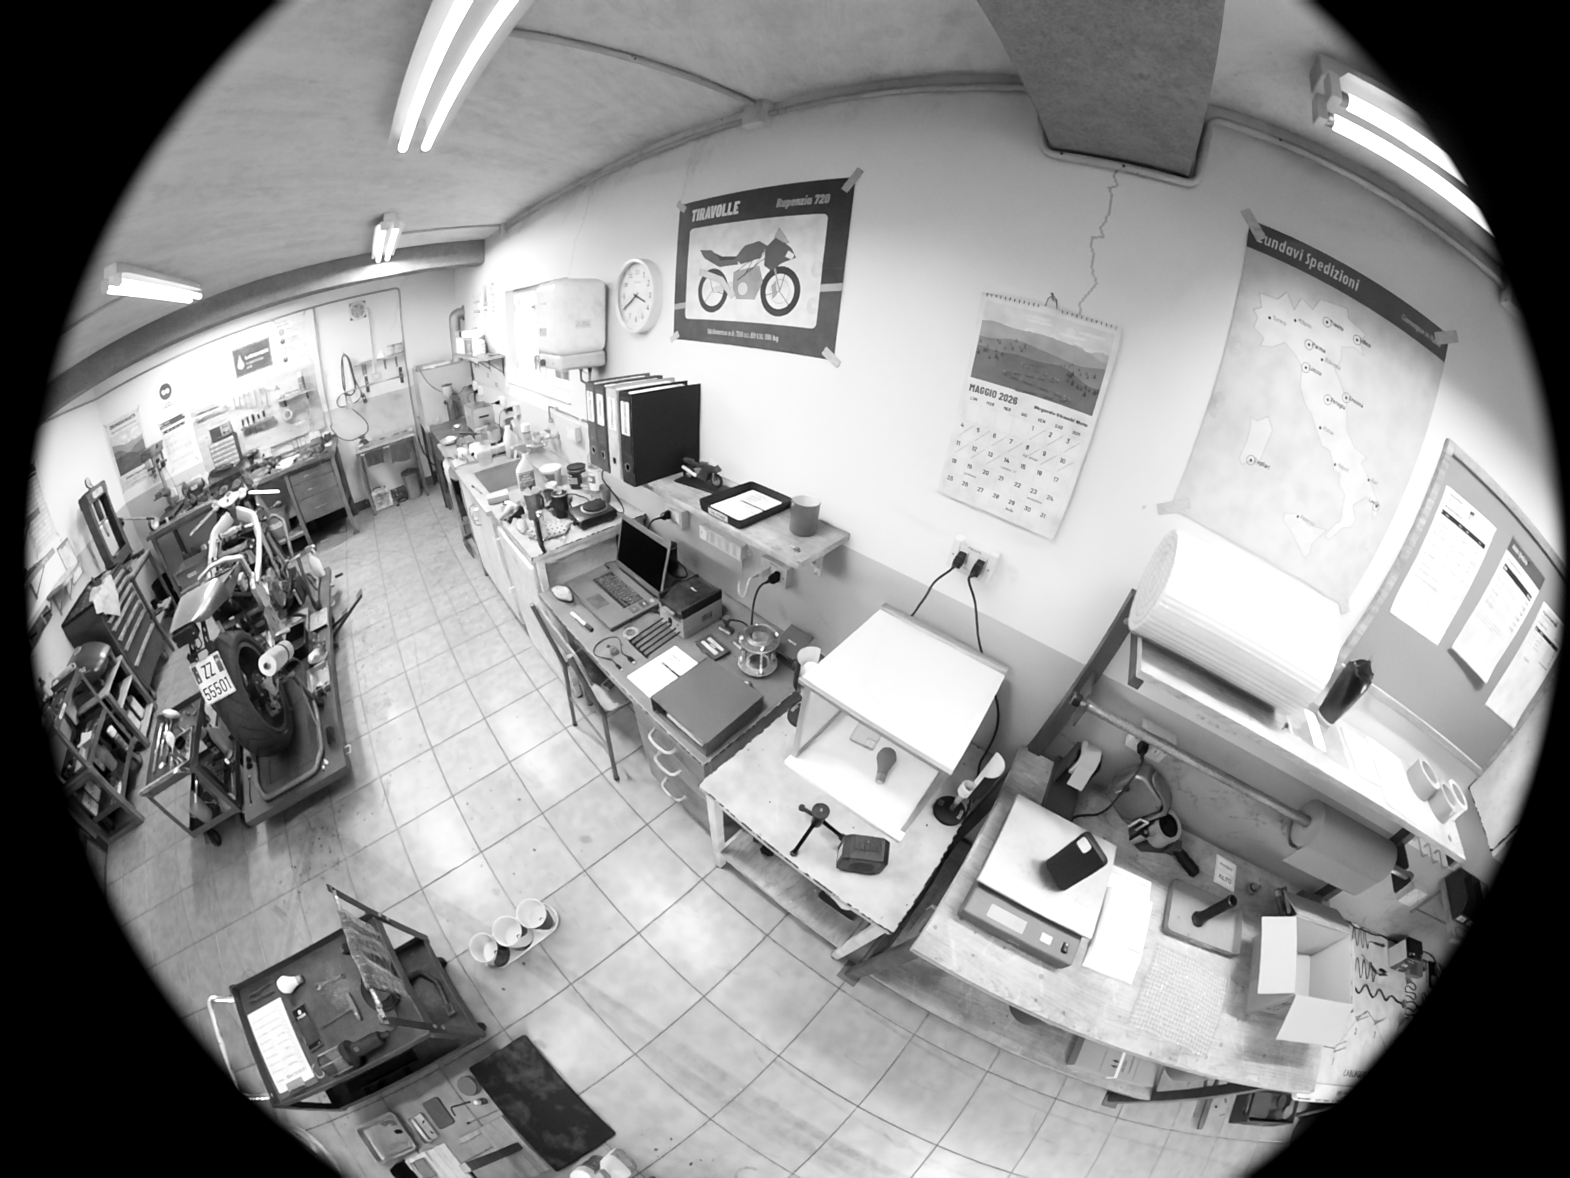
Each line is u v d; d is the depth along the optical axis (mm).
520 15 250
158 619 1037
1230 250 409
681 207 1147
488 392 3150
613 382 1366
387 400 3188
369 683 1772
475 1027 603
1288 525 510
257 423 2007
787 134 832
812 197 888
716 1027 911
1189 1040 297
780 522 1257
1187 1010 362
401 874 1045
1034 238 648
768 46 516
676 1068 757
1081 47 213
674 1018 916
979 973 558
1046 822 784
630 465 1335
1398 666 334
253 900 543
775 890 1228
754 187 969
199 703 768
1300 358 395
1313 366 380
